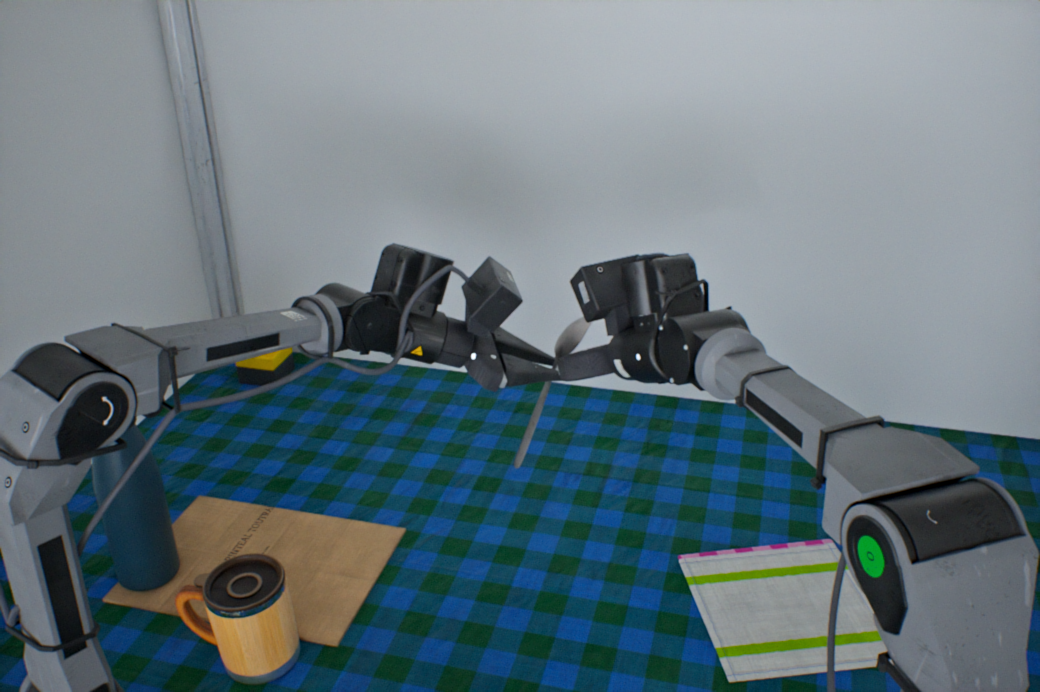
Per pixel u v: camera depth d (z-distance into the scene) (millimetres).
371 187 1523
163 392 767
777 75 1292
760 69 1294
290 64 1466
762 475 1354
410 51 1408
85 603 780
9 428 718
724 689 1016
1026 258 1314
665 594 1145
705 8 1278
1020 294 1337
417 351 985
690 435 1448
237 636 991
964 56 1224
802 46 1268
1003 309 1352
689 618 1109
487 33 1368
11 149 1196
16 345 1239
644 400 1540
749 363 722
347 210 1552
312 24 1429
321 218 1571
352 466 1390
